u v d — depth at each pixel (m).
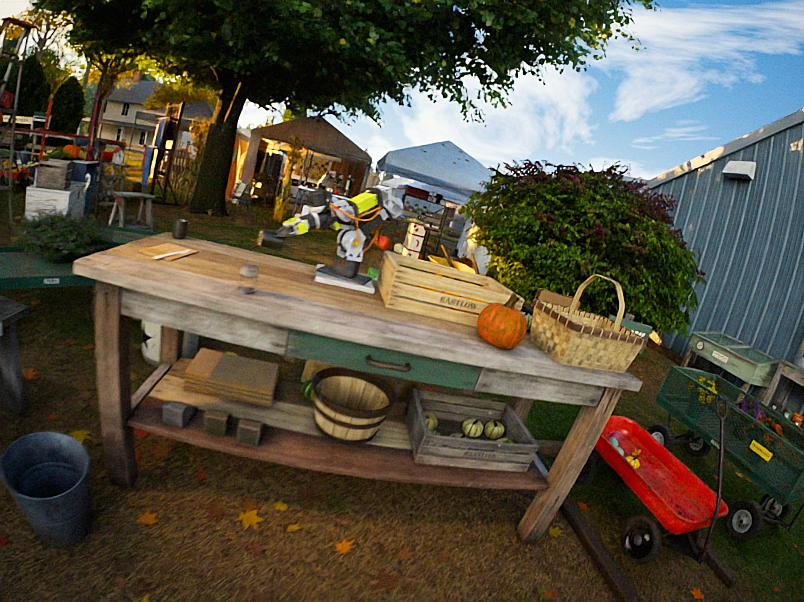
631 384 1.124
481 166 8.354
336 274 1.309
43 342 1.496
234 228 6.119
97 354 0.873
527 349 1.155
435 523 1.339
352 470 1.124
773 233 3.943
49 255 1.583
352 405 1.449
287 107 8.422
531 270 4.176
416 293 1.186
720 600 0.954
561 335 1.099
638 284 3.753
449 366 1.039
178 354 1.407
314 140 10.351
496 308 1.071
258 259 1.316
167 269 0.933
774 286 3.854
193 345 1.888
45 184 2.617
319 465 1.102
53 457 0.813
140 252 0.995
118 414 0.930
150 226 3.376
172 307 0.885
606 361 1.137
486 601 1.011
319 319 0.919
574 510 1.502
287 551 1.039
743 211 4.512
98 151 4.127
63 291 2.085
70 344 1.608
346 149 10.557
